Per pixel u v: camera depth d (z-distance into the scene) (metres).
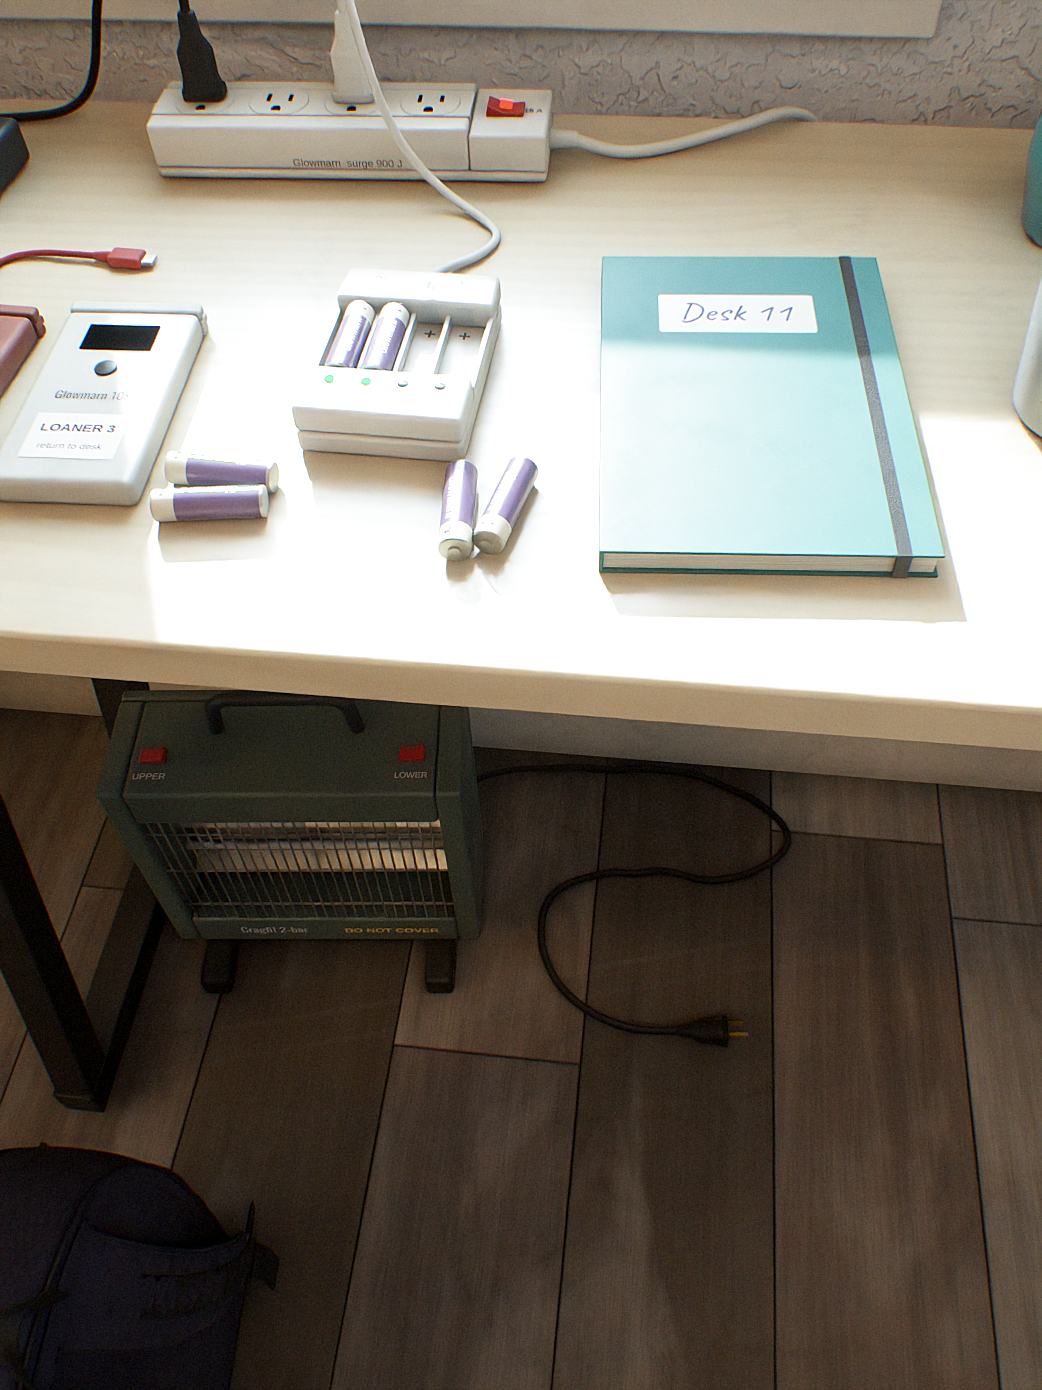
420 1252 1.022
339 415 0.523
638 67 0.729
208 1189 1.058
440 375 0.534
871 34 0.685
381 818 0.979
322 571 0.499
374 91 0.617
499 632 0.476
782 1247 1.016
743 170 0.679
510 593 0.488
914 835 1.254
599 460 0.535
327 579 0.496
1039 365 0.512
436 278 0.579
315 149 0.667
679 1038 1.129
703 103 0.742
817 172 0.675
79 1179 0.691
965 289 0.604
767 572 0.489
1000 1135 1.066
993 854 1.238
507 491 0.504
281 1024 1.150
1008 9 0.678
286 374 0.579
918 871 1.229
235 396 0.570
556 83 0.743
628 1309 0.990
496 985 1.167
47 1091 1.116
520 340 0.589
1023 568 0.488
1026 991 1.147
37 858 1.269
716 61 0.721
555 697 0.474
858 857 1.241
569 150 0.697
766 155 0.688
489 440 0.545
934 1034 1.124
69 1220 0.661
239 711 1.005
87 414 0.541
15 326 0.583
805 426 0.525
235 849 1.127
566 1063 1.119
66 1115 1.102
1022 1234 1.015
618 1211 1.037
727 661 0.463
